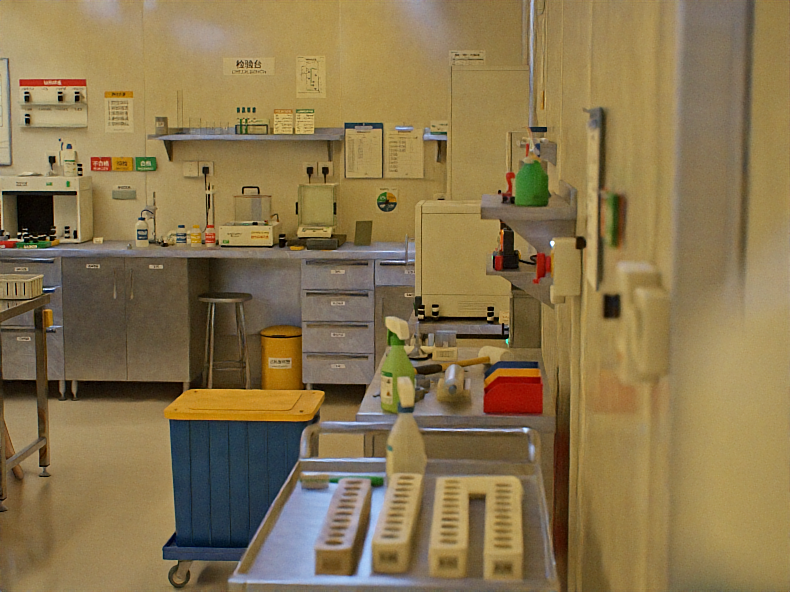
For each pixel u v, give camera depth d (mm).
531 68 4941
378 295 7504
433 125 7787
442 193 8009
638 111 1864
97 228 8205
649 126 1735
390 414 3272
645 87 1783
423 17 7928
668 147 1551
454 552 2206
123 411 7437
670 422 1473
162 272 7568
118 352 7640
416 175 8026
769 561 230
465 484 2595
